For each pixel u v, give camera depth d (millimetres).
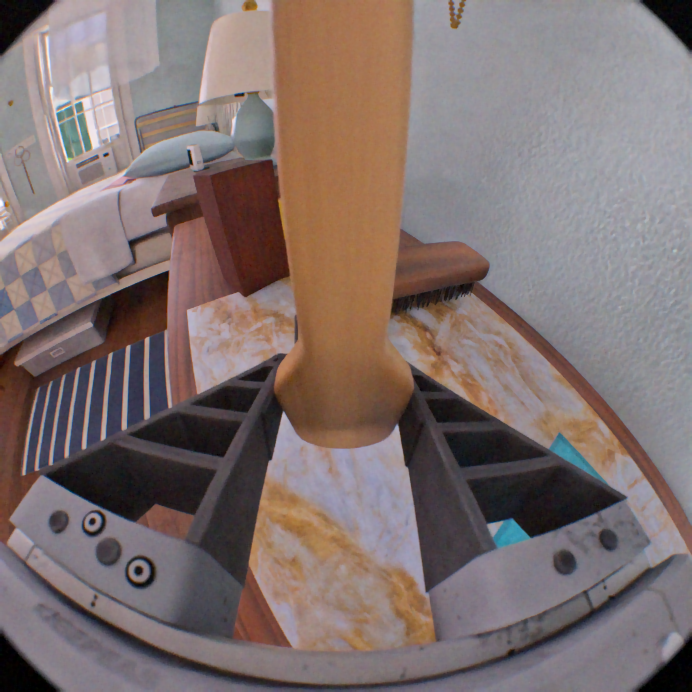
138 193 686
